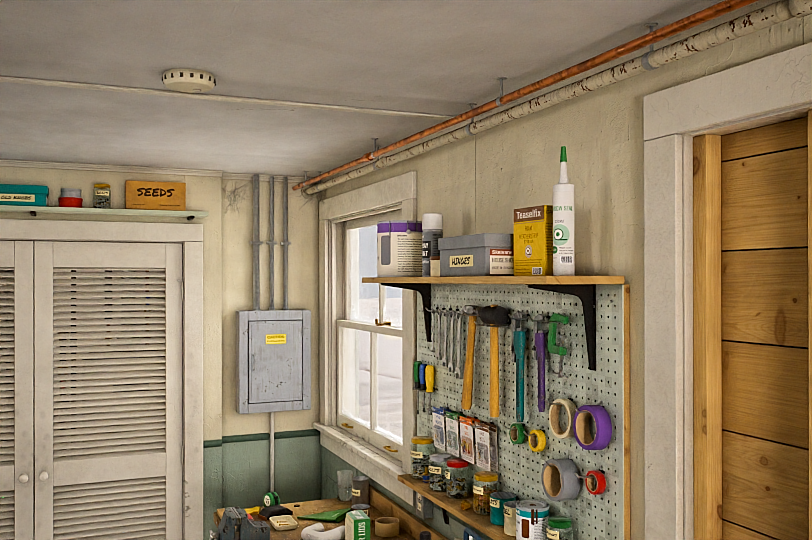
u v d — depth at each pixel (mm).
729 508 1606
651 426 1702
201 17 1579
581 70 1726
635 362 1781
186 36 1702
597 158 1911
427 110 2451
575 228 1995
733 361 1596
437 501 2437
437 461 2517
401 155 2836
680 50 1529
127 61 1896
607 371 1838
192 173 3738
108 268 3607
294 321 3913
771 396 1509
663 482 1668
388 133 2835
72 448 3543
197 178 3756
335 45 1769
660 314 1676
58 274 3529
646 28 1653
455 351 2574
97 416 3592
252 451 3925
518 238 1972
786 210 1477
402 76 2040
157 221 3684
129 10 1538
